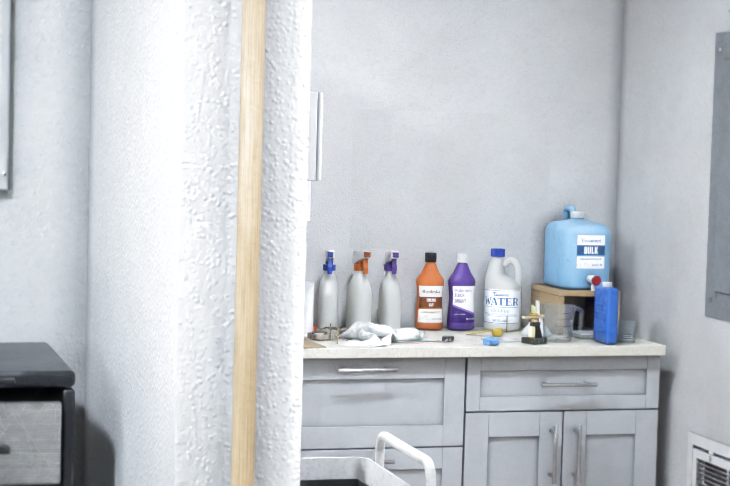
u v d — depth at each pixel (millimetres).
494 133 5690
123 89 2034
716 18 5173
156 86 1828
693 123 5305
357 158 5574
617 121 5800
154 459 1820
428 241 5655
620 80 5793
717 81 5157
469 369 5220
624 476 5384
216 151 1704
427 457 3110
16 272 2285
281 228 1726
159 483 1792
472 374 5223
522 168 5723
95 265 2237
